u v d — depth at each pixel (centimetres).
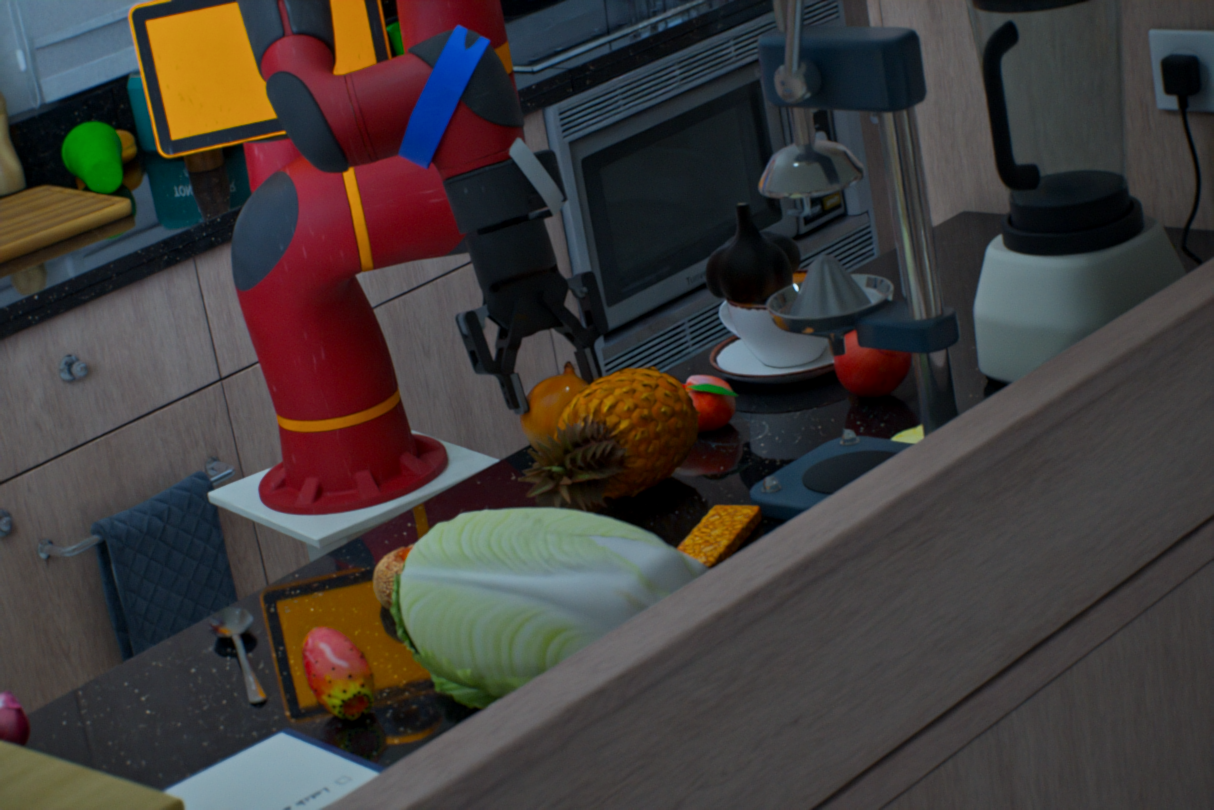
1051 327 259.4
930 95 319.9
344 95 263.3
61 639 366.8
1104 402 233.5
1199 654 248.3
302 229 296.5
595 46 432.4
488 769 184.1
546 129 421.8
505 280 264.8
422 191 297.0
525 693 192.3
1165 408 240.3
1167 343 237.3
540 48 435.3
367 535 260.3
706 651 200.3
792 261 280.3
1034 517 227.8
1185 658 246.7
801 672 208.3
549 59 427.1
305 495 312.2
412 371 406.7
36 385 360.1
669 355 443.9
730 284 277.7
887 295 241.4
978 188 320.0
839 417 267.7
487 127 263.2
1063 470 230.2
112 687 237.9
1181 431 242.5
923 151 323.4
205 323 378.8
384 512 308.7
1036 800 232.2
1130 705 241.0
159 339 373.5
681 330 447.0
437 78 262.1
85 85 429.8
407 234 298.1
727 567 206.3
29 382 359.3
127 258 366.6
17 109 425.9
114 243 372.8
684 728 199.5
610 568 208.1
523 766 186.5
